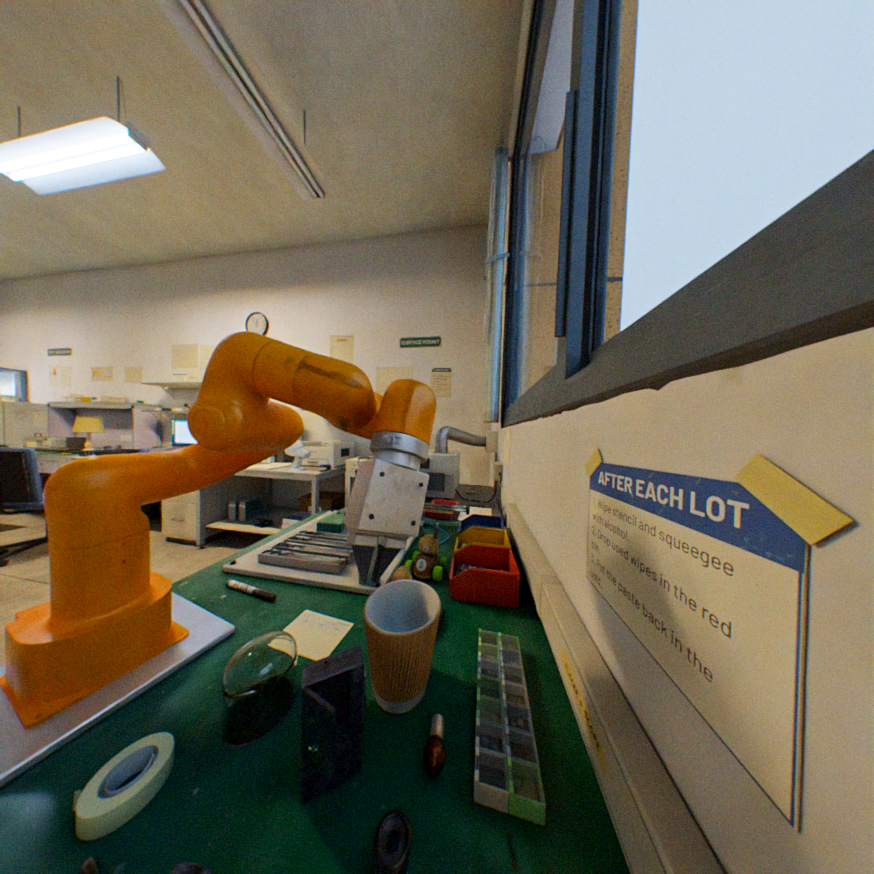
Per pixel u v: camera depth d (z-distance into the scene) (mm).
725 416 141
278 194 2103
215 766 234
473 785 227
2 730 248
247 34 1253
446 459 1320
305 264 2672
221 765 235
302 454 1976
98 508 296
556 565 412
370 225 2387
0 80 1453
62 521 283
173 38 1274
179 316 2994
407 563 561
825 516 98
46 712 260
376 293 2536
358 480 283
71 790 216
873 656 86
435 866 184
